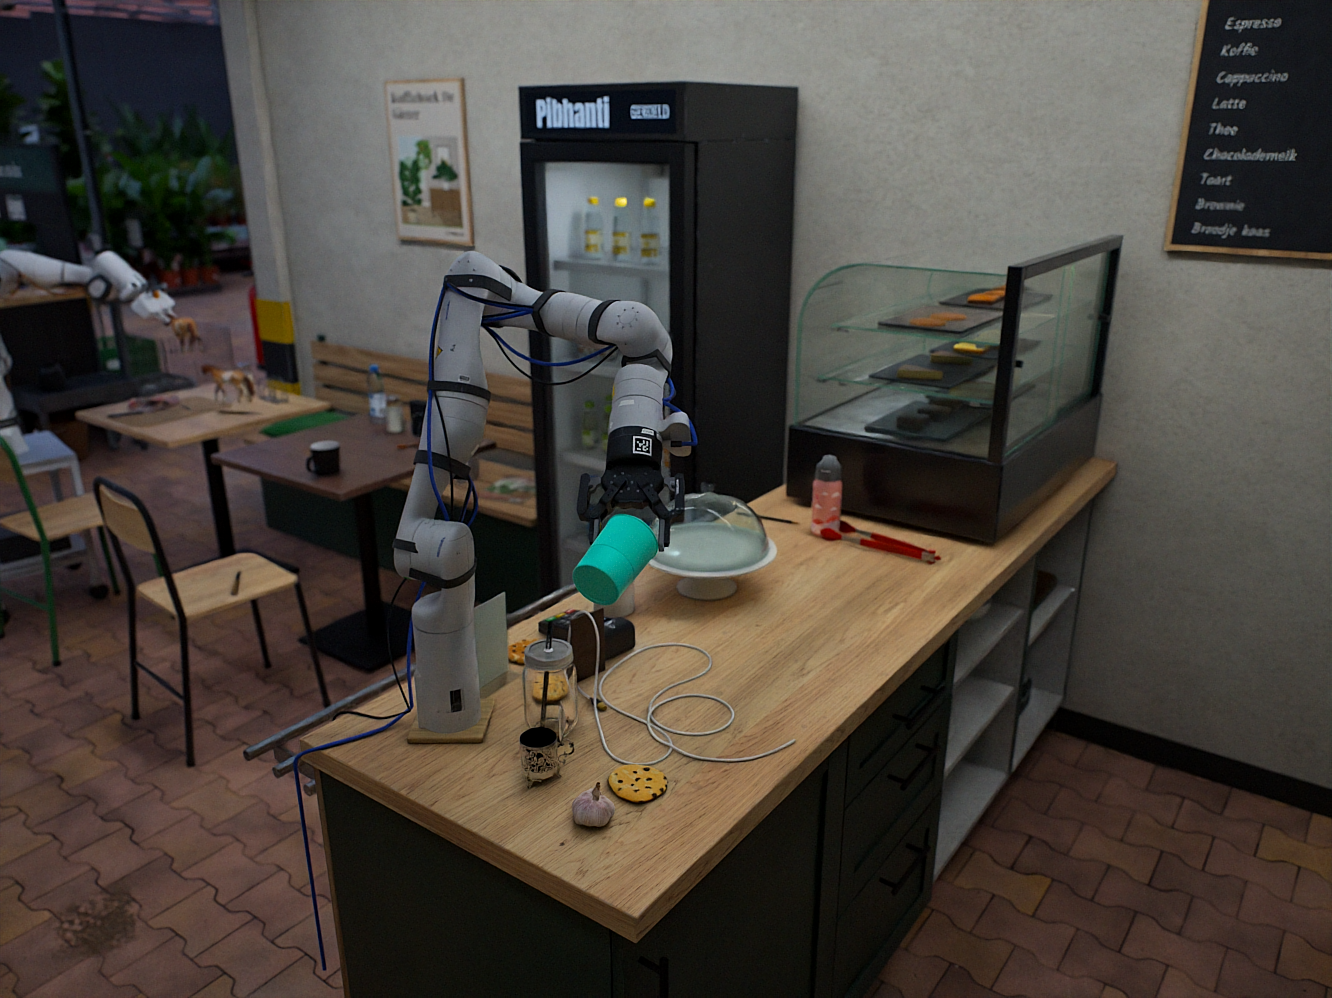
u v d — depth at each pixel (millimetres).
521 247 4033
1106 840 2768
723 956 1557
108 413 4044
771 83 3231
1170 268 2714
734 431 3240
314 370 4983
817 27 3095
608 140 2892
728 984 1592
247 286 12305
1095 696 3158
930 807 2235
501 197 4022
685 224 2818
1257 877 2631
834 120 3143
